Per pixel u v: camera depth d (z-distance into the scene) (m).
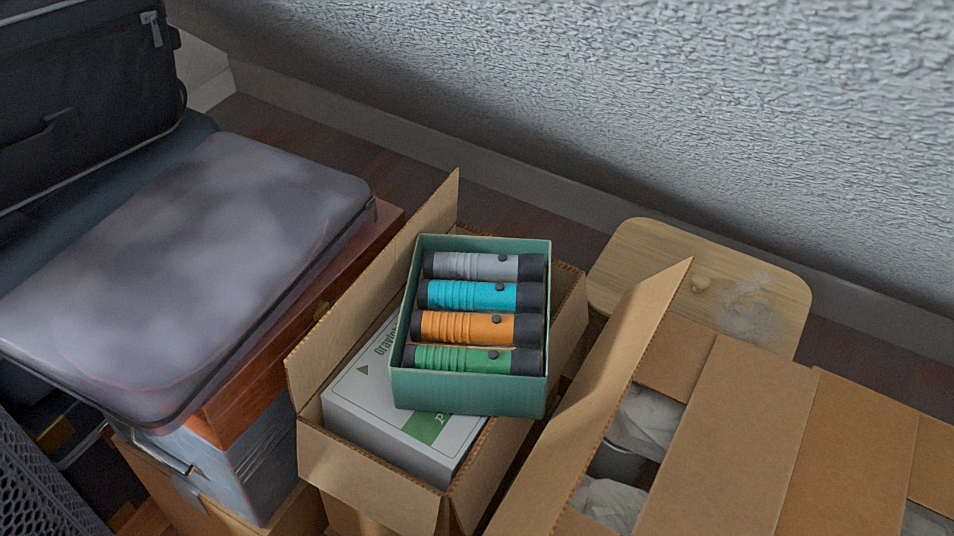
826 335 1.546
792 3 0.366
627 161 1.088
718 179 0.935
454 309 0.786
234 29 1.414
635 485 0.879
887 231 0.834
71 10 0.789
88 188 0.964
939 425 0.916
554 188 1.739
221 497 0.858
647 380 0.778
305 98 1.997
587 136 1.009
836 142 0.570
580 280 0.877
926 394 1.447
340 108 1.949
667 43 0.499
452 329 0.741
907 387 1.458
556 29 0.570
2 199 0.803
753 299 0.996
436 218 0.872
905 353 1.518
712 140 0.732
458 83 1.000
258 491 0.819
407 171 1.896
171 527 1.220
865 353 1.515
